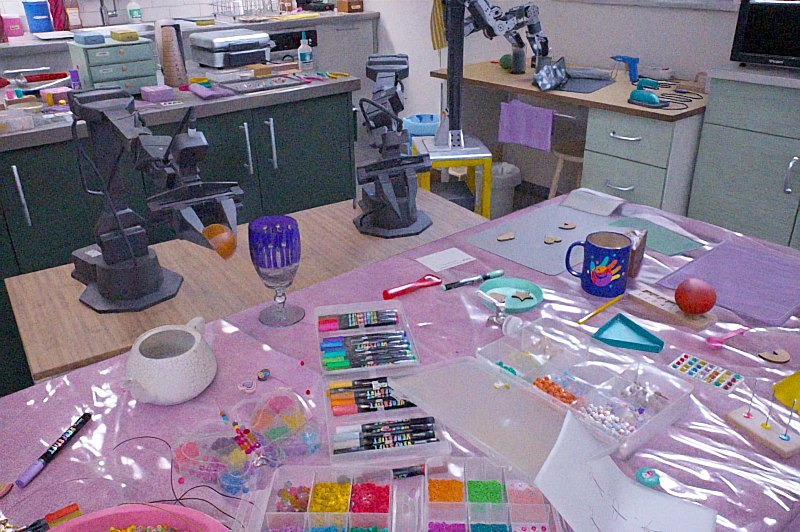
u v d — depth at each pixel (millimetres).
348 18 4428
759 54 2475
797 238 2491
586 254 1279
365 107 4787
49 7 3883
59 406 1011
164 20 2498
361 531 769
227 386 1047
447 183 3428
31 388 1053
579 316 1221
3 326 1978
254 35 2691
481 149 3172
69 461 904
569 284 1332
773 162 2480
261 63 2764
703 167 2685
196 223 1028
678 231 1557
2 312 1965
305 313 1246
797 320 1198
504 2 3758
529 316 1223
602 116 2757
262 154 2337
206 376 1008
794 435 911
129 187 2082
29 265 1970
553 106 3698
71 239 2022
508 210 3572
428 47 4312
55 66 3474
